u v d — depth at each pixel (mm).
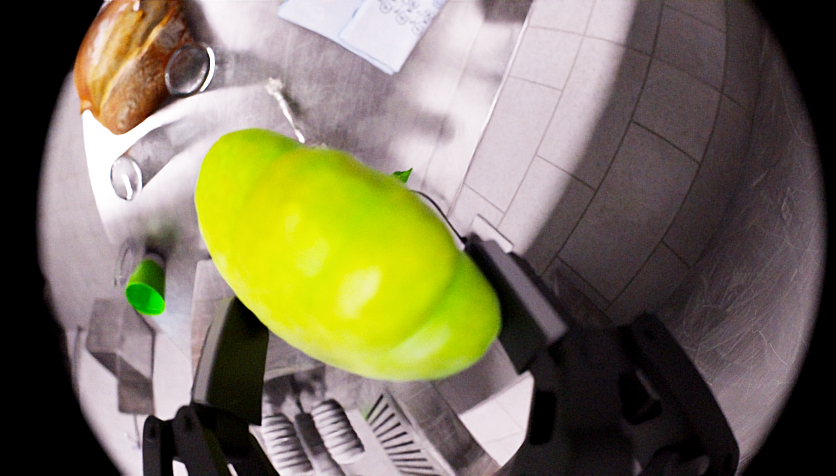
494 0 270
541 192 284
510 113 305
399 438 245
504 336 57
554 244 275
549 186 274
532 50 255
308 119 270
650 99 150
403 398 228
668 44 104
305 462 163
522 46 265
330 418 231
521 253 316
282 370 198
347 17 200
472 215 384
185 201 202
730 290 51
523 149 298
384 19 222
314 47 211
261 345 55
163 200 172
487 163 350
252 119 219
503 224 337
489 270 59
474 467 164
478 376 391
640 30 125
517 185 313
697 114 107
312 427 237
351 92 283
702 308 77
